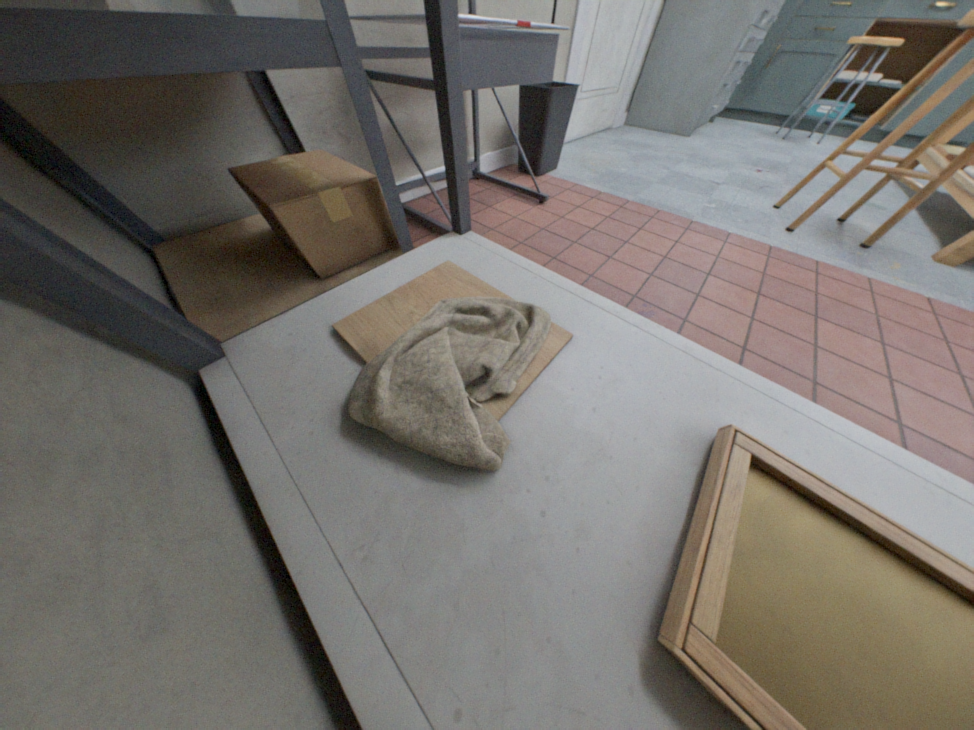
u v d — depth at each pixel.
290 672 0.198
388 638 0.209
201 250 0.630
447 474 0.289
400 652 0.205
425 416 0.288
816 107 2.310
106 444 0.211
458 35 0.382
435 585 0.230
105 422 0.224
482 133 1.233
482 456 0.267
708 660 0.183
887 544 0.236
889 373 0.594
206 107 0.597
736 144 1.987
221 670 0.165
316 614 0.216
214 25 0.275
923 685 0.186
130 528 0.182
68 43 0.224
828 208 1.221
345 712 0.209
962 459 0.469
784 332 0.671
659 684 0.198
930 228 1.120
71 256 0.253
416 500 0.272
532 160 1.306
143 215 0.615
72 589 0.138
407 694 0.191
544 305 0.476
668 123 2.114
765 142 2.071
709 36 1.713
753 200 1.250
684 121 2.044
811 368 0.595
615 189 1.281
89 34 0.229
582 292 0.503
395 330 0.410
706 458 0.308
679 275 0.819
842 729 0.173
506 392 0.329
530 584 0.233
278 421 0.322
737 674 0.179
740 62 1.787
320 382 0.359
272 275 0.573
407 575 0.234
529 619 0.218
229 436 0.308
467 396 0.316
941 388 0.570
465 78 0.610
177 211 0.652
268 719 0.166
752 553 0.234
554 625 0.217
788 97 2.365
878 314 0.728
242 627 0.194
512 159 1.475
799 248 0.959
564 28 0.694
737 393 0.367
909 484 0.295
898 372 0.596
